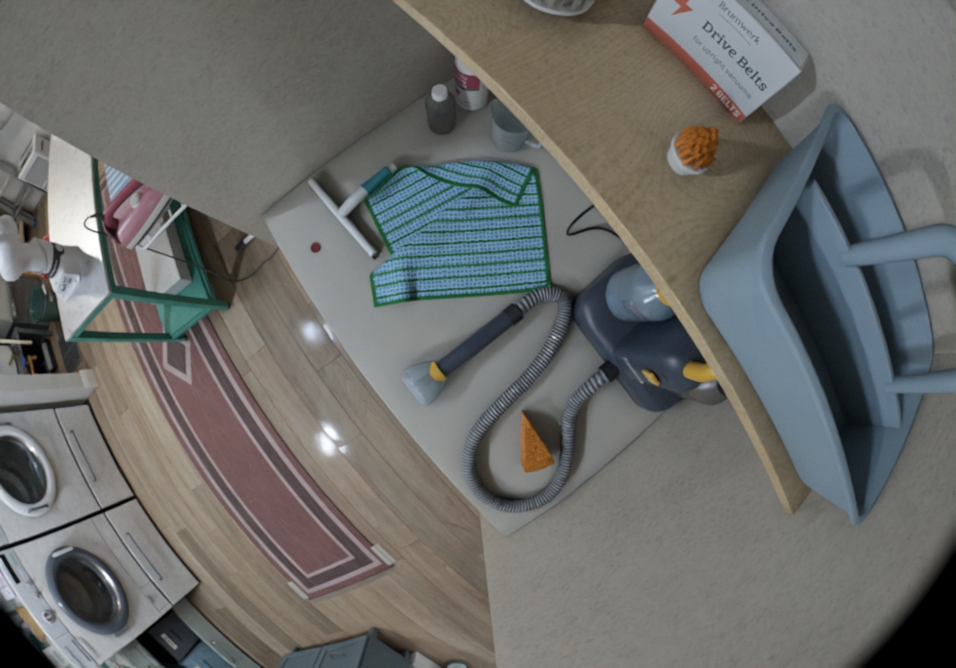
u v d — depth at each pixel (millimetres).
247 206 701
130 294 925
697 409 592
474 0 328
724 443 447
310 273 739
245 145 556
